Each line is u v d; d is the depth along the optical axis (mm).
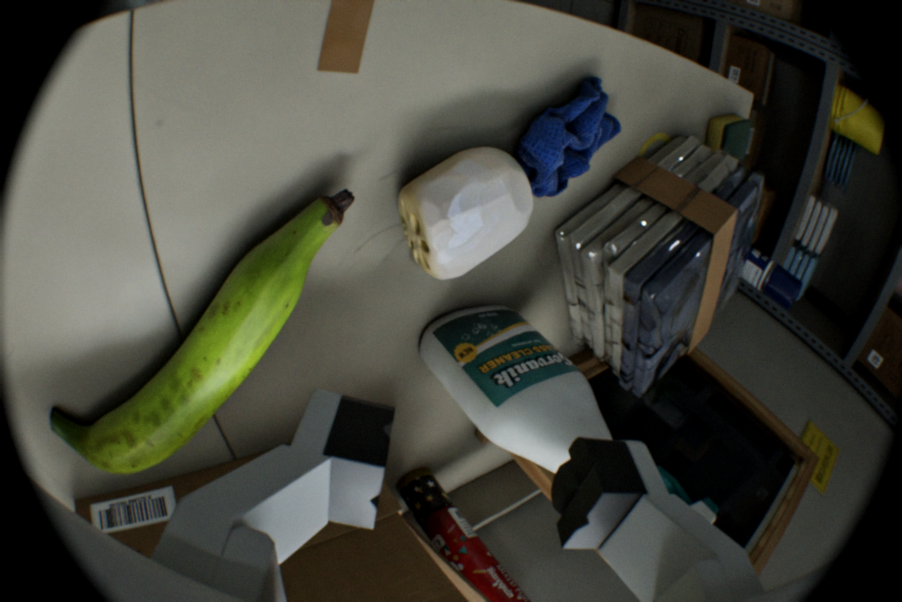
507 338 339
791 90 1090
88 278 172
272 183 218
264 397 298
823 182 1070
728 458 452
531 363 318
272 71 181
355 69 206
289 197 229
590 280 374
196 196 195
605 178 379
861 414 741
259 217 225
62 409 189
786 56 1038
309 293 274
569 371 323
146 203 178
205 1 136
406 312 334
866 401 784
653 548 58
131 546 213
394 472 465
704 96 402
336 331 305
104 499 237
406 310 333
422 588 238
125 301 195
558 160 264
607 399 535
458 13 215
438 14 209
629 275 316
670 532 56
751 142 1113
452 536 417
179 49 144
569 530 68
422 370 385
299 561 252
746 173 344
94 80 122
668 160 379
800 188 917
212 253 218
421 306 339
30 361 159
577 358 536
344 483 60
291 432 336
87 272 170
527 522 566
